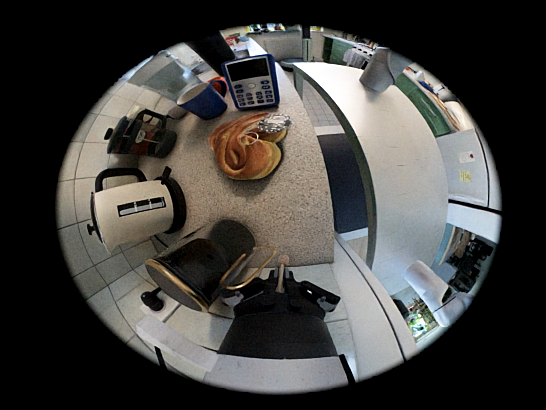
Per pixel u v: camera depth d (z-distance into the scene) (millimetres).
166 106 175
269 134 149
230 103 173
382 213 203
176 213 220
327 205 203
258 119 147
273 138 160
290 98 159
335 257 248
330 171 715
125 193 101
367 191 225
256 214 221
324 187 197
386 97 111
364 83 103
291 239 224
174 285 65
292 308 75
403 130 142
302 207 209
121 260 132
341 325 69
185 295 66
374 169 187
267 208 216
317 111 863
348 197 736
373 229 226
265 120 137
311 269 213
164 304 85
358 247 1126
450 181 226
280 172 200
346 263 214
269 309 75
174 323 55
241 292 104
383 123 152
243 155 153
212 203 228
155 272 67
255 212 221
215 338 52
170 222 209
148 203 148
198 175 219
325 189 197
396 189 187
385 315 56
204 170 215
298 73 168
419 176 166
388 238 212
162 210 180
